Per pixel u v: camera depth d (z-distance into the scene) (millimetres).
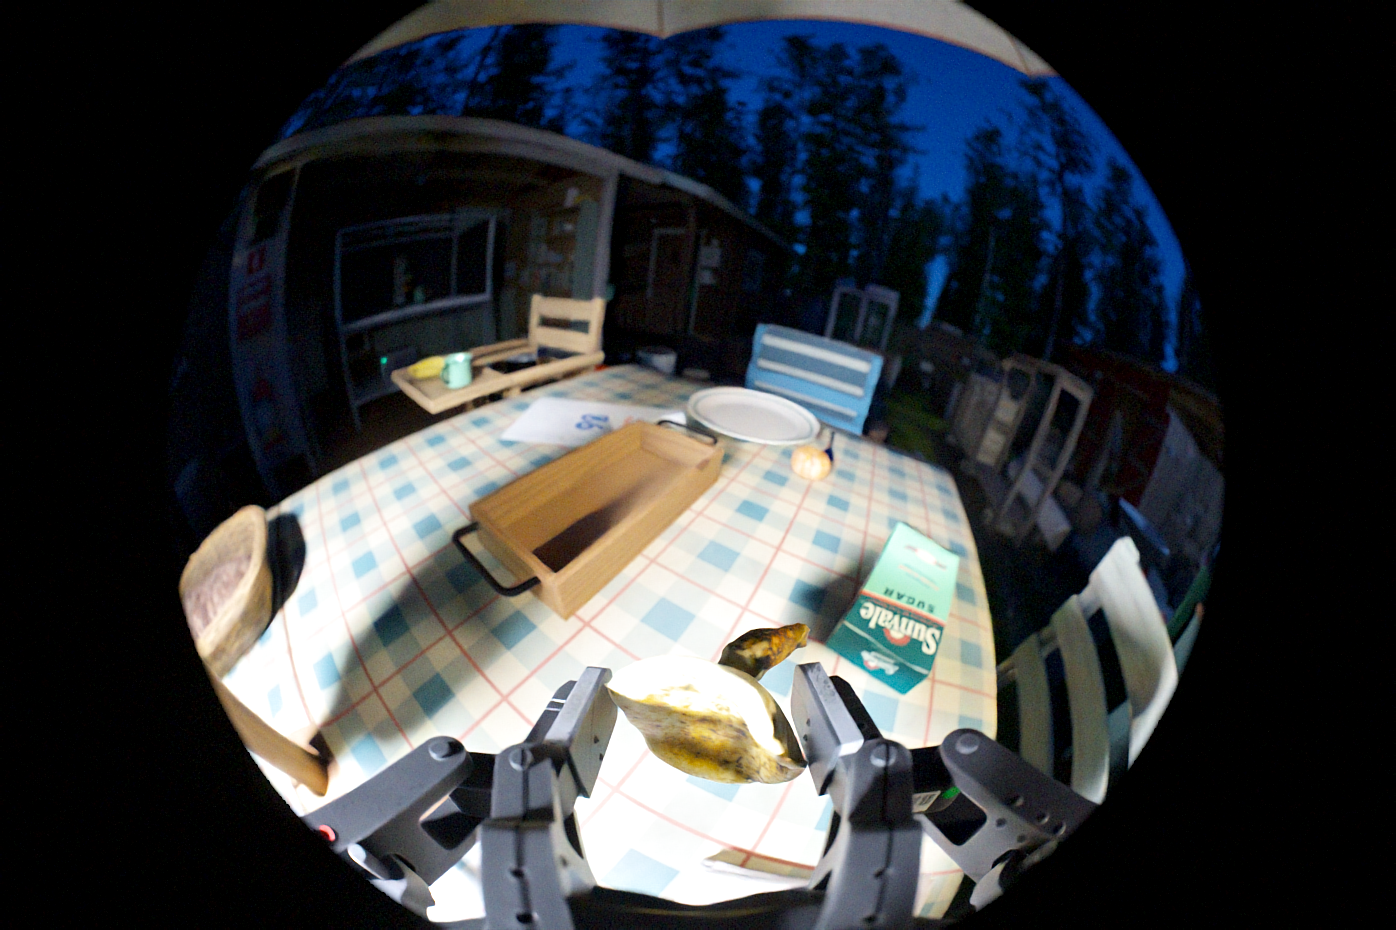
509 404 573
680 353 4515
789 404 699
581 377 756
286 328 1121
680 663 65
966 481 2256
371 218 1686
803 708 70
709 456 396
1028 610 1017
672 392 732
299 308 1190
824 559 333
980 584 299
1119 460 2547
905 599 233
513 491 299
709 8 275
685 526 357
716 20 337
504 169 2490
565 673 195
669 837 102
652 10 289
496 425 497
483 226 2088
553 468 341
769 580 302
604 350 4233
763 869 80
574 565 227
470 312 3141
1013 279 7440
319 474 1186
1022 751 157
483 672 176
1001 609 1053
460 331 3130
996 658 827
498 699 162
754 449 539
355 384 1954
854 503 435
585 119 12912
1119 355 1749
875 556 341
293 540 180
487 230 2073
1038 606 1025
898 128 6711
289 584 138
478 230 2150
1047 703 178
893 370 4035
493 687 169
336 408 1974
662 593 276
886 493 468
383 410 2047
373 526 256
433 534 276
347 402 2113
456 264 2564
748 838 102
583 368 894
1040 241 12170
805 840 96
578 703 64
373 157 980
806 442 592
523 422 516
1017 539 1491
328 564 188
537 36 2806
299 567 162
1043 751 118
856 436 660
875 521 401
